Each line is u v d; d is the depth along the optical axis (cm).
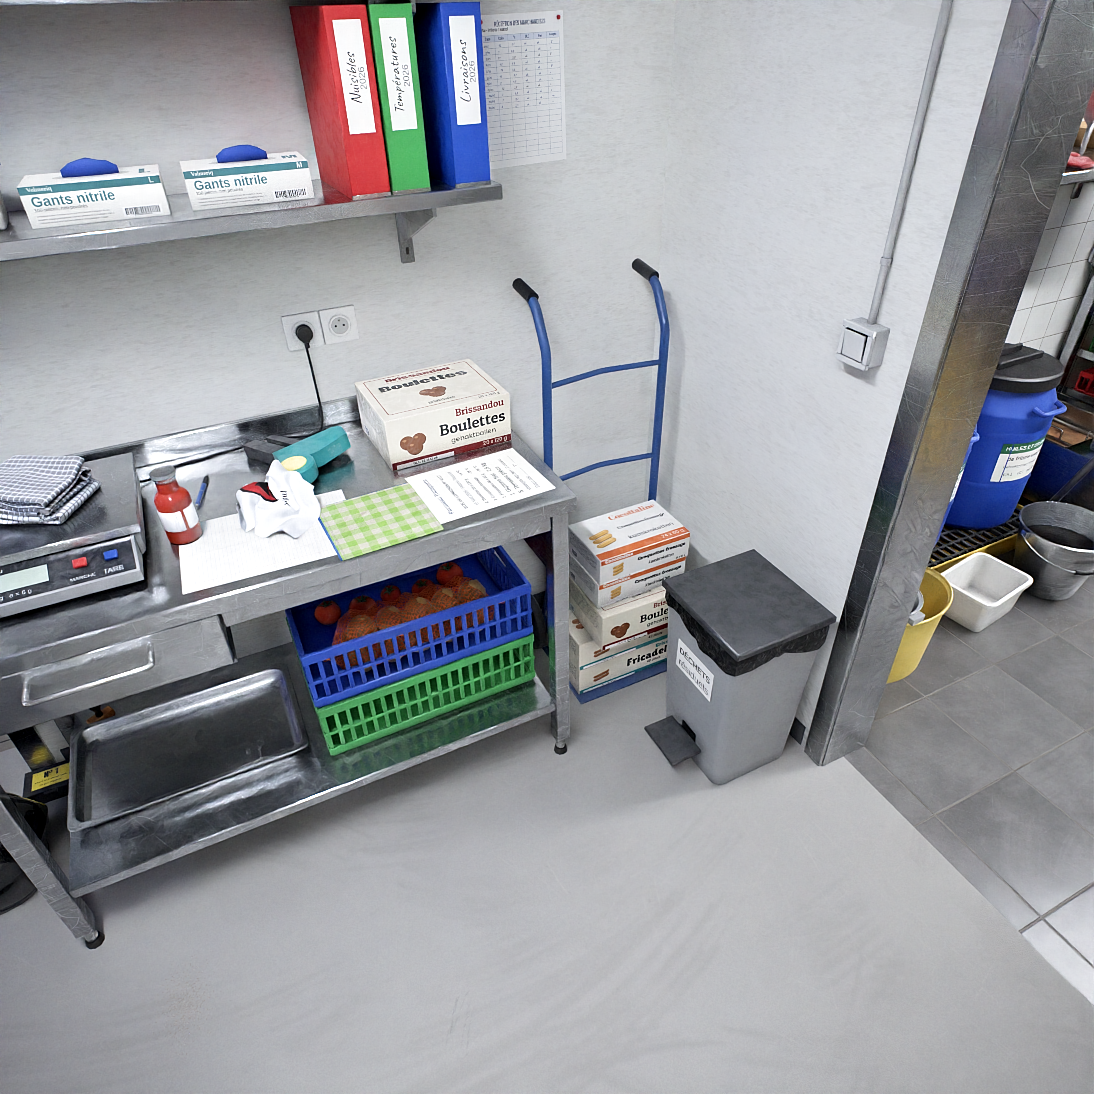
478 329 197.0
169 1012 159.2
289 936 171.7
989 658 238.6
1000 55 113.9
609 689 230.3
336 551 145.9
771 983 161.6
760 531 202.7
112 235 127.9
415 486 165.2
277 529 149.3
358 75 132.2
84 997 162.0
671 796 199.8
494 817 195.7
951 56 121.8
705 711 192.3
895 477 154.4
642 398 233.5
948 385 142.0
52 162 141.1
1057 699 224.4
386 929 172.6
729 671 174.1
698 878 181.1
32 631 129.1
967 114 122.0
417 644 179.1
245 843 191.0
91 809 174.3
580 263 200.1
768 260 171.9
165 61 140.7
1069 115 119.2
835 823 192.4
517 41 165.2
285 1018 157.8
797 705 195.9
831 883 179.4
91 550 137.7
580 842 189.4
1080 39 112.1
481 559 215.9
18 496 136.7
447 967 165.5
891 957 165.4
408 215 167.4
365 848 189.2
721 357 197.2
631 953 167.2
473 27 136.1
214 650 142.1
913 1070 148.0
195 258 159.7
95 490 148.9
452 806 198.6
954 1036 152.7
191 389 173.2
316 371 183.9
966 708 222.2
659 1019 156.3
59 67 134.6
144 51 138.6
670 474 236.7
